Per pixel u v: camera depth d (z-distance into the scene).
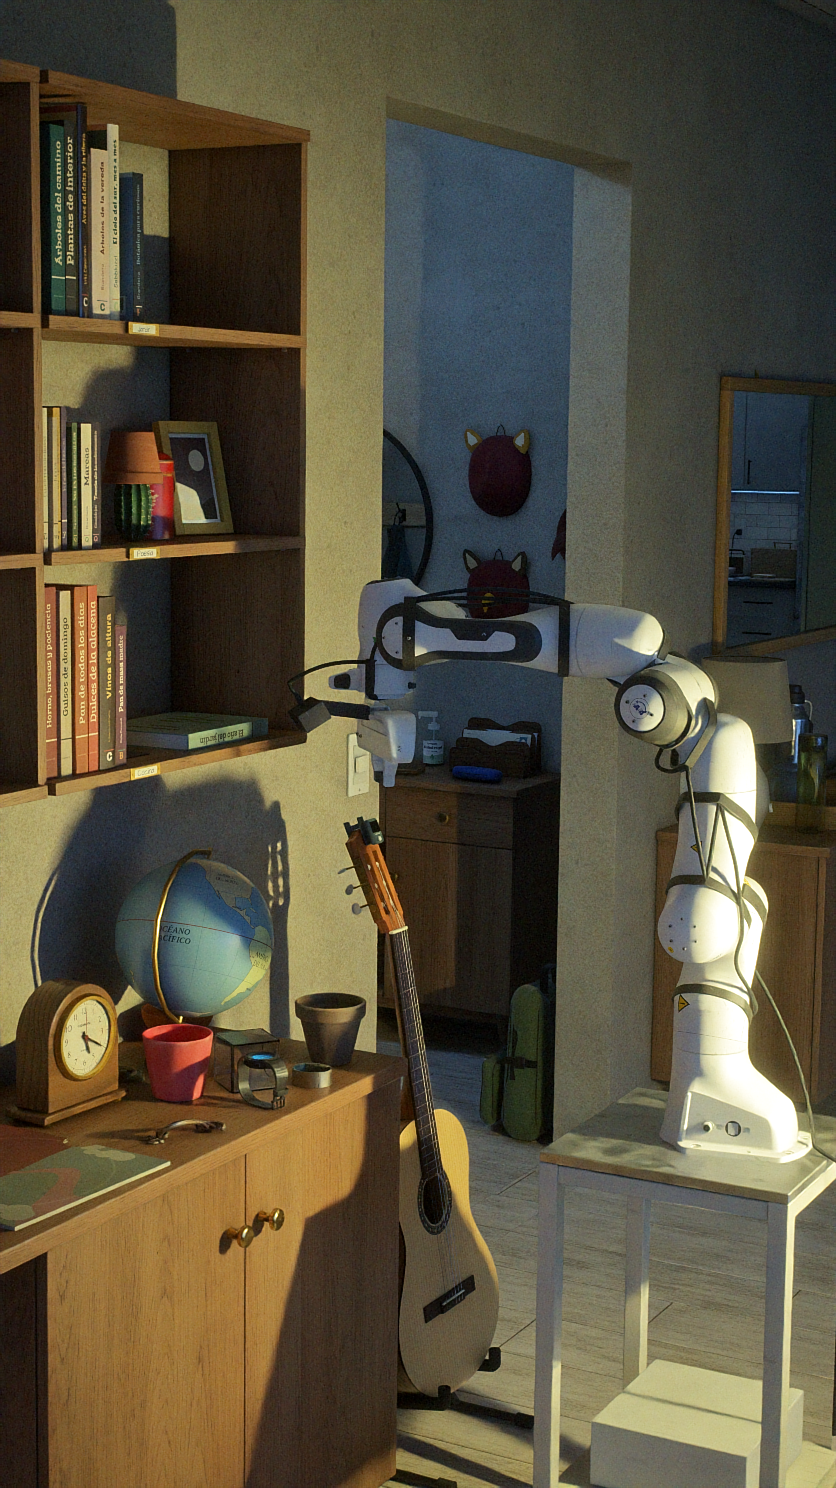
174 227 3.677
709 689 3.354
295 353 3.594
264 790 4.068
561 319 6.468
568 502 5.428
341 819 4.316
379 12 4.208
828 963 5.562
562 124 4.914
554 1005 5.727
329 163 4.097
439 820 6.411
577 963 5.559
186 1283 3.166
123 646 3.250
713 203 5.697
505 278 6.539
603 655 3.329
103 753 3.219
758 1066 5.630
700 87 5.566
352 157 4.164
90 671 3.181
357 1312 3.606
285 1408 3.432
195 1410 3.212
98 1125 3.288
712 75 5.626
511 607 6.604
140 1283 3.067
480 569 6.644
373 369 4.290
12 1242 2.813
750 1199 3.173
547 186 6.442
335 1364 3.556
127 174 3.196
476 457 6.598
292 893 4.181
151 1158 3.126
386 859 6.548
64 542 3.119
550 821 6.548
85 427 3.126
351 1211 3.563
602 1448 3.392
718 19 5.631
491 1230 5.125
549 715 6.631
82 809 3.601
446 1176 4.020
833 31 6.352
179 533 3.547
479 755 6.576
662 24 5.336
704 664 5.633
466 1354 4.020
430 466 6.727
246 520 3.675
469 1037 6.757
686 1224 5.180
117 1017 3.728
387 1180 3.659
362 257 4.223
